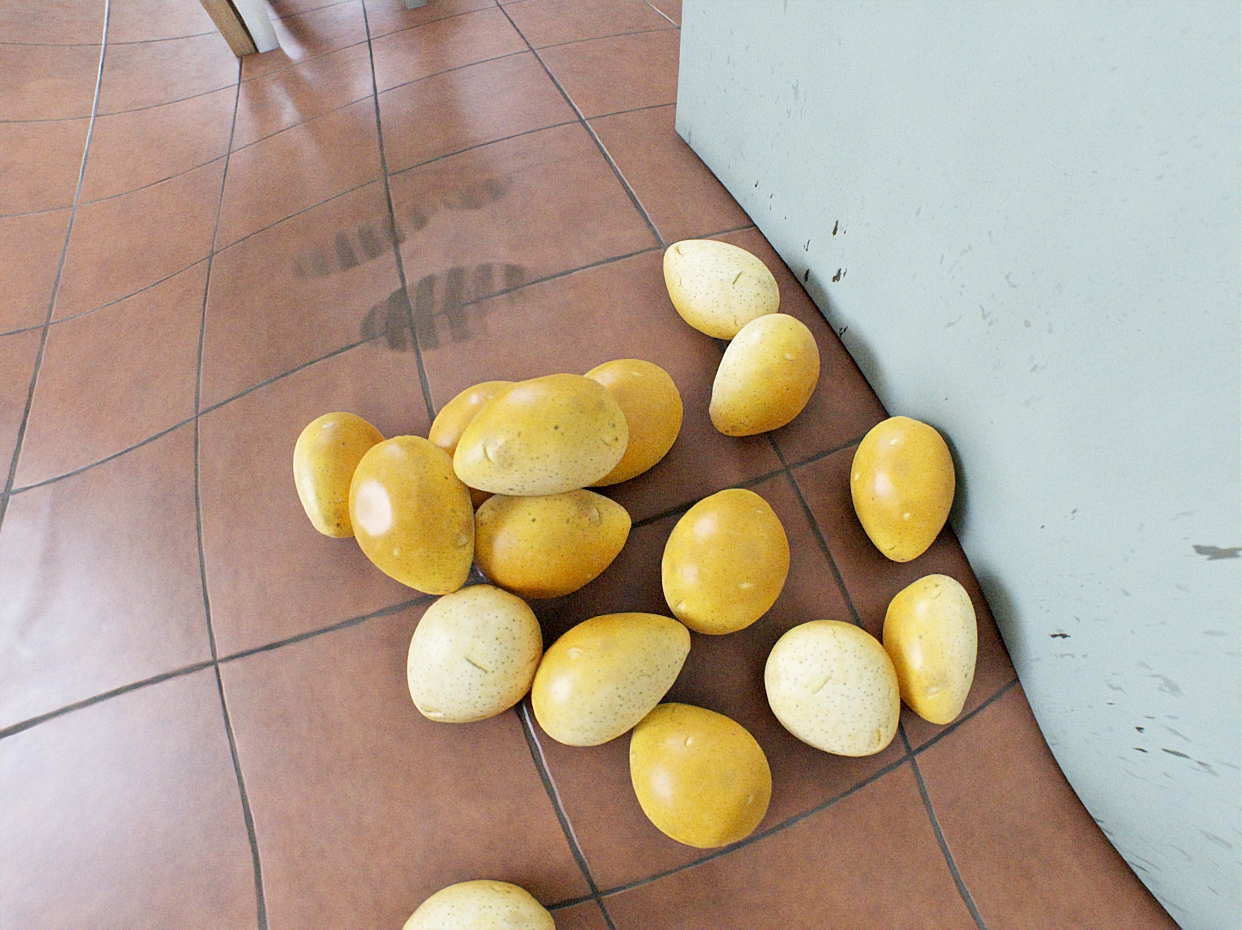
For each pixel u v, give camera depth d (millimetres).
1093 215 205
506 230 556
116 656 379
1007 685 369
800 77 367
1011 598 359
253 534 429
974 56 226
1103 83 186
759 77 416
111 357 514
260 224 587
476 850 334
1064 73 195
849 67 313
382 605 408
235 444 463
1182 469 205
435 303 519
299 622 400
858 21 282
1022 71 209
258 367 497
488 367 489
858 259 416
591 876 328
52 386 499
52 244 599
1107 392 231
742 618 349
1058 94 200
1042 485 302
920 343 385
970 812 330
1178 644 231
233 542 425
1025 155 225
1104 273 211
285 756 355
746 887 321
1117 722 277
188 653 384
